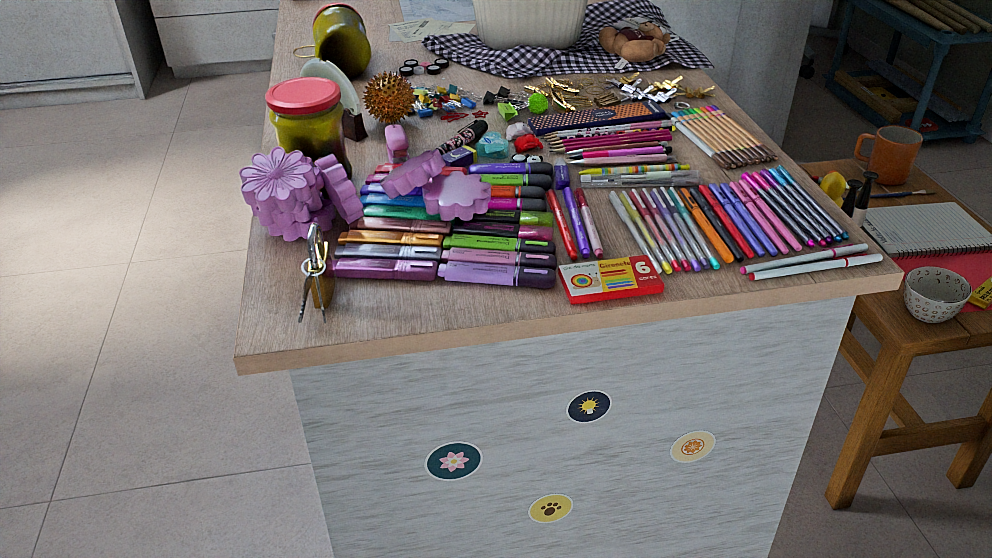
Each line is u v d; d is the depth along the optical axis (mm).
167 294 2021
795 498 1482
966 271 1294
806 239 846
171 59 3051
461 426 879
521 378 849
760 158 994
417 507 952
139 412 1691
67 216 2332
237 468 1564
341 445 864
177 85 3095
